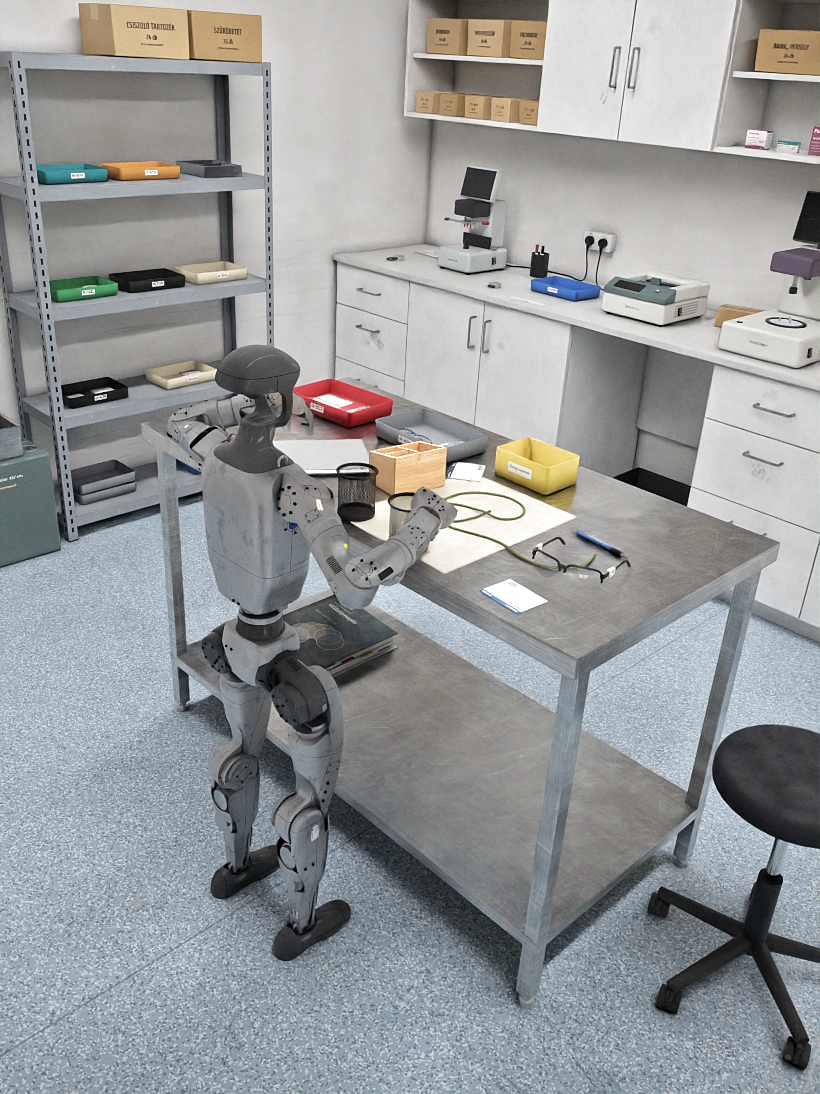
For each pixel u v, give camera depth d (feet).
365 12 14.028
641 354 13.678
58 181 11.057
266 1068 6.247
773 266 10.794
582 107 12.375
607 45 11.890
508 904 6.709
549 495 7.270
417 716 8.557
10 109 11.214
